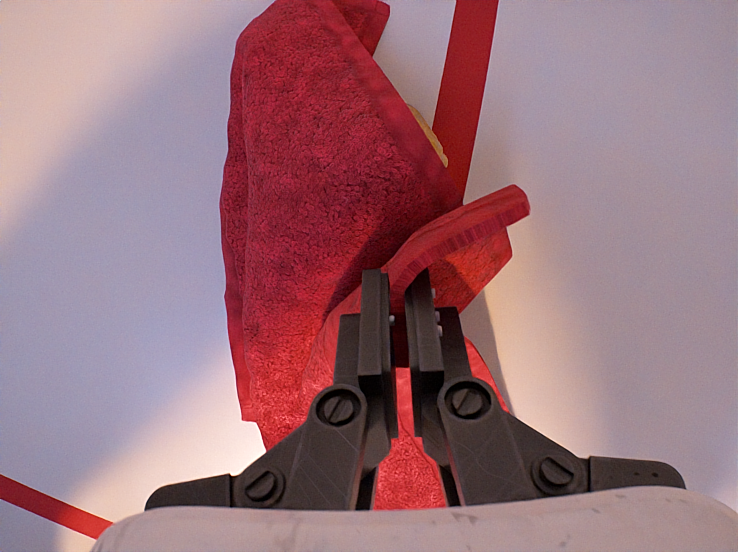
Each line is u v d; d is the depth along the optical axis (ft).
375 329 0.303
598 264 0.775
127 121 0.766
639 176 0.756
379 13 0.724
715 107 0.734
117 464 0.840
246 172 0.727
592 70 0.737
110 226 0.787
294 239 0.592
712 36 0.718
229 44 0.748
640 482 0.207
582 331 0.789
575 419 0.807
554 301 0.784
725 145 0.742
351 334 0.339
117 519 0.856
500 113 0.752
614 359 0.793
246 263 0.662
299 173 0.561
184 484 0.249
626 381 0.797
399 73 0.748
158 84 0.757
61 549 0.875
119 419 0.828
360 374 0.270
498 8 0.730
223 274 0.792
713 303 0.777
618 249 0.771
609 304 0.782
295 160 0.563
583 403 0.803
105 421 0.830
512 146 0.757
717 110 0.735
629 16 0.721
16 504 0.865
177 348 0.808
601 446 0.812
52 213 0.787
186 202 0.780
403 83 0.750
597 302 0.782
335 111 0.550
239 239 0.736
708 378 0.794
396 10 0.736
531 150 0.757
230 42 0.747
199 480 0.251
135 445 0.833
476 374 0.719
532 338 0.792
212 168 0.772
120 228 0.787
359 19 0.726
